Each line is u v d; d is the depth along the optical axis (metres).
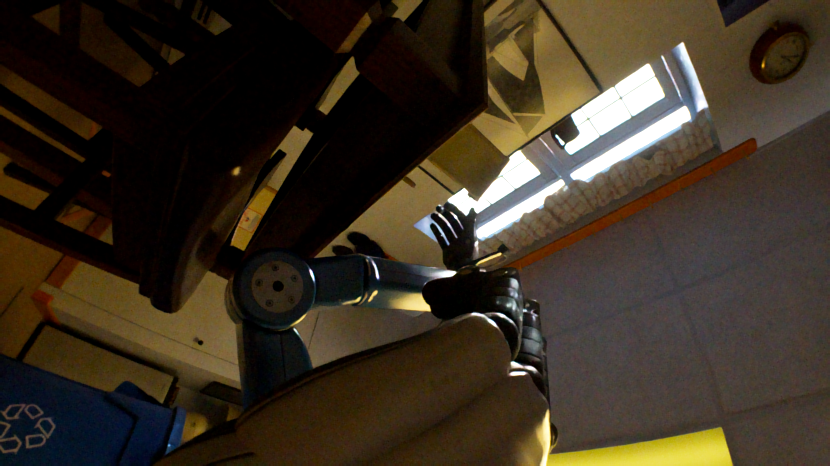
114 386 1.392
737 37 1.054
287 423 0.077
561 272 2.009
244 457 0.069
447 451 0.093
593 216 1.912
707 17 1.020
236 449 0.070
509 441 0.104
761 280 1.178
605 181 1.739
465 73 0.451
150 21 0.686
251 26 0.352
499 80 1.288
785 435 0.879
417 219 1.957
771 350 1.039
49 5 0.183
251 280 0.386
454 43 0.577
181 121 0.219
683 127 1.461
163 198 0.273
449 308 0.218
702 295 1.340
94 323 1.259
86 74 0.187
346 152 0.500
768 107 1.253
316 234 0.614
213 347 1.661
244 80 0.280
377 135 0.475
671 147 1.539
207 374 1.660
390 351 0.101
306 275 0.440
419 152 0.441
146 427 0.791
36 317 1.183
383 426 0.085
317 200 0.581
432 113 0.422
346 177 0.538
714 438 1.040
